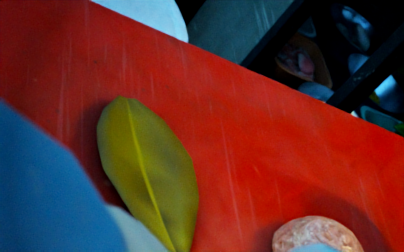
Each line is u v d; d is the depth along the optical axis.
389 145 0.535
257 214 0.388
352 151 0.495
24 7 0.372
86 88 0.364
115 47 0.399
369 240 0.441
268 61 1.106
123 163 0.342
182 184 0.357
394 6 1.462
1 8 0.361
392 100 1.290
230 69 0.461
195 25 1.314
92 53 0.384
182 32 0.877
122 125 0.357
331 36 1.300
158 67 0.413
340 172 0.468
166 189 0.350
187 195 0.352
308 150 0.460
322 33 1.330
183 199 0.350
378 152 0.518
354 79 0.885
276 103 0.471
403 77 1.626
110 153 0.337
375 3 1.447
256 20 1.135
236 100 0.443
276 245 0.371
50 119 0.335
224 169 0.394
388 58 0.848
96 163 0.337
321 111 0.502
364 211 0.458
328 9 1.437
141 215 0.326
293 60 1.197
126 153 0.348
